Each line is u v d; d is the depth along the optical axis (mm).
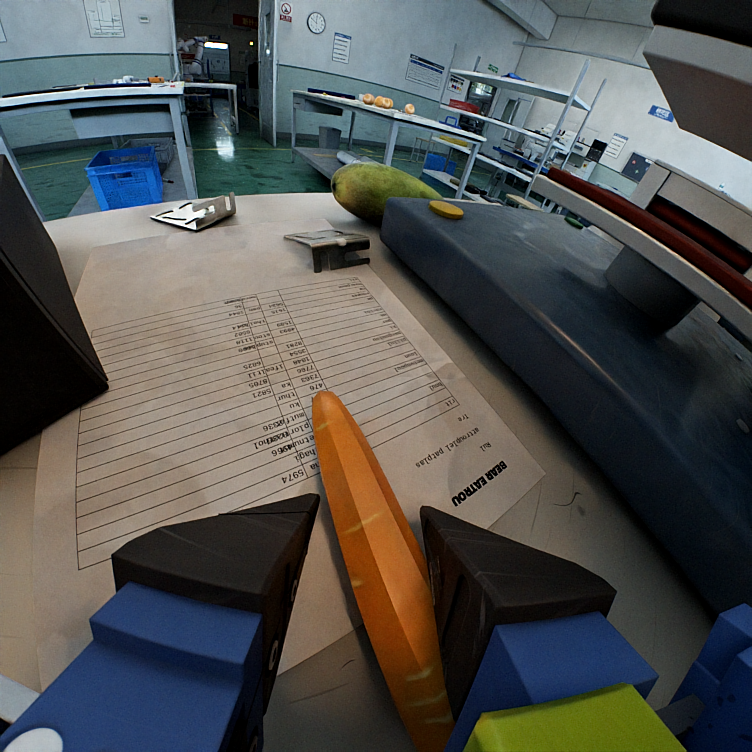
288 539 51
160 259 173
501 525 107
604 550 105
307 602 76
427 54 4202
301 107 2499
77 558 63
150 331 131
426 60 4283
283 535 53
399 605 61
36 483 72
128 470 87
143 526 77
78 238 172
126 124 880
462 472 120
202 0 5746
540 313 135
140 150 1358
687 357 152
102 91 712
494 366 173
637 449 105
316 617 74
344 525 76
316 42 3359
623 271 189
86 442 88
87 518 72
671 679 68
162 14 2204
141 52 2393
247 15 6694
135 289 149
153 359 121
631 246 134
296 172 2877
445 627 52
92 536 69
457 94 5104
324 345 153
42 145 2409
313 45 3376
